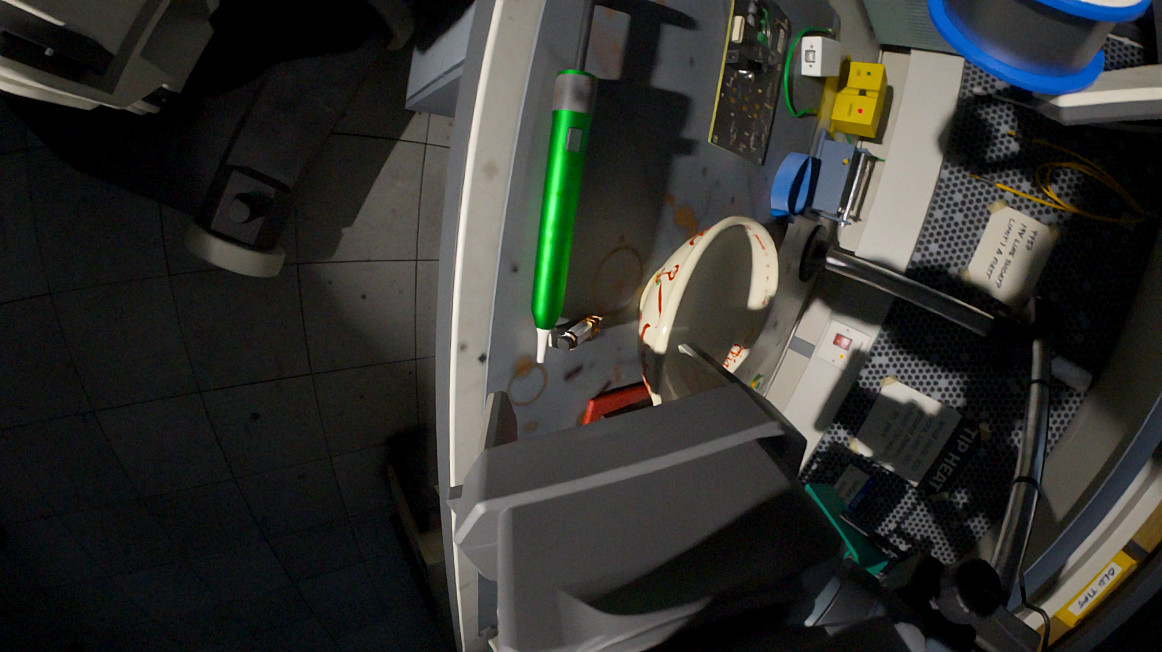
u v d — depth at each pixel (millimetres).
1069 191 213
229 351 626
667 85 185
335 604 1189
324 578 1096
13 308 217
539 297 193
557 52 138
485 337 201
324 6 330
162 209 410
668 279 206
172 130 294
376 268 791
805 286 557
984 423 364
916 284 381
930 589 155
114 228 350
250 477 771
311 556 1018
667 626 52
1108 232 180
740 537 70
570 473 93
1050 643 246
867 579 169
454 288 177
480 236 169
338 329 795
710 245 253
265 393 726
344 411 902
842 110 334
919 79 325
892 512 487
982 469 367
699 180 248
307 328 739
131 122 240
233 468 727
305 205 614
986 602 117
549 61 138
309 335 750
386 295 841
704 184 254
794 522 69
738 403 103
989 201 312
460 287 176
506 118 145
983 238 331
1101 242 192
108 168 243
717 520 75
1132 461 118
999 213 304
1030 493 163
